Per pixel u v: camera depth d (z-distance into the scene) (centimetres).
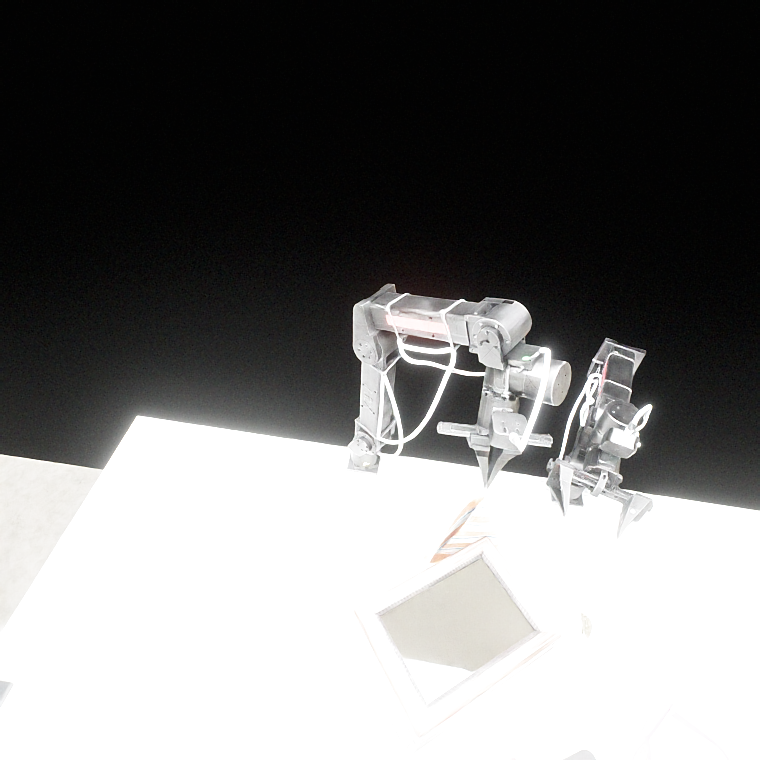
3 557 175.2
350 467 113.9
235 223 117.0
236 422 169.7
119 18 90.8
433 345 135.3
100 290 136.4
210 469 114.0
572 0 81.1
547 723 83.9
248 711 82.2
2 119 106.6
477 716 83.9
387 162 102.8
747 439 145.3
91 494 107.5
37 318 146.9
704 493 165.1
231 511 107.0
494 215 107.8
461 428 76.3
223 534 103.3
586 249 110.6
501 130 95.9
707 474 158.2
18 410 180.8
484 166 101.0
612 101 90.3
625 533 110.0
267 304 132.6
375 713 83.2
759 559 107.8
